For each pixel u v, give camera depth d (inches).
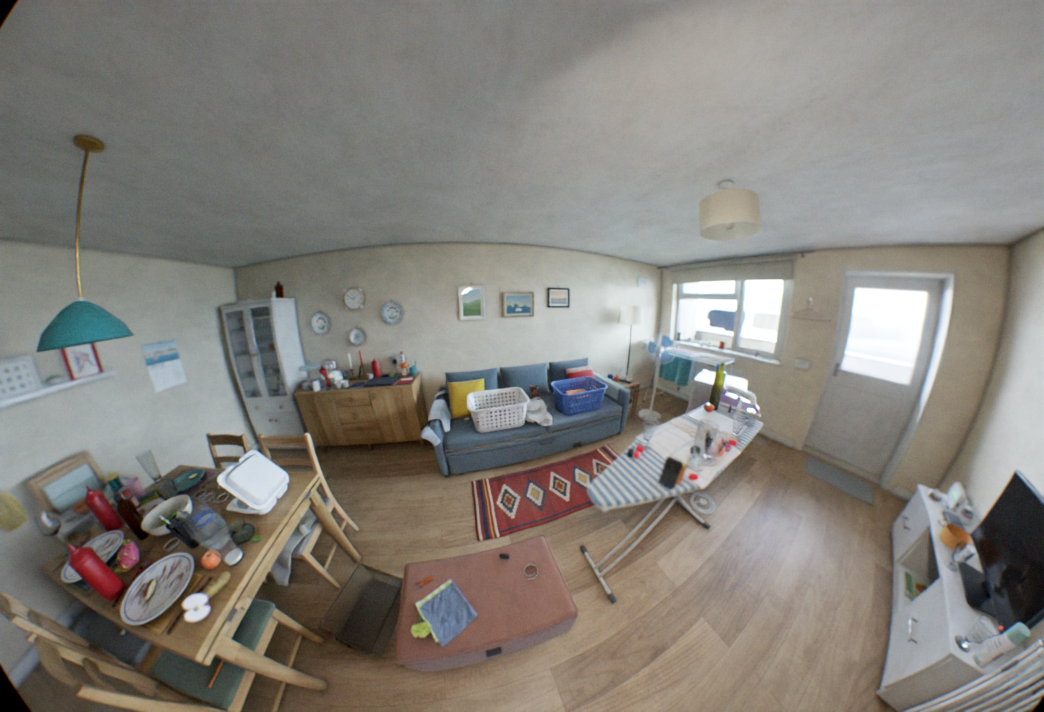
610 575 30.96
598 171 34.42
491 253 86.67
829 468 34.98
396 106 15.93
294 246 48.44
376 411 67.59
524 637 15.11
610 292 111.53
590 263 103.85
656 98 15.44
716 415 36.98
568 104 18.74
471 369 93.92
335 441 62.78
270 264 52.26
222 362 40.52
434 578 22.03
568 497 55.26
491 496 55.89
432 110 18.07
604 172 34.53
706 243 66.73
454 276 83.48
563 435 73.75
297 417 57.47
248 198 19.40
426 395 88.83
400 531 39.83
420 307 81.14
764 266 62.48
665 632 17.31
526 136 25.38
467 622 16.16
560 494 56.65
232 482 12.28
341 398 61.82
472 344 91.92
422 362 85.68
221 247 28.55
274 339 50.13
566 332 106.76
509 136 25.24
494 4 6.44
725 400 40.71
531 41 10.26
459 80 14.30
